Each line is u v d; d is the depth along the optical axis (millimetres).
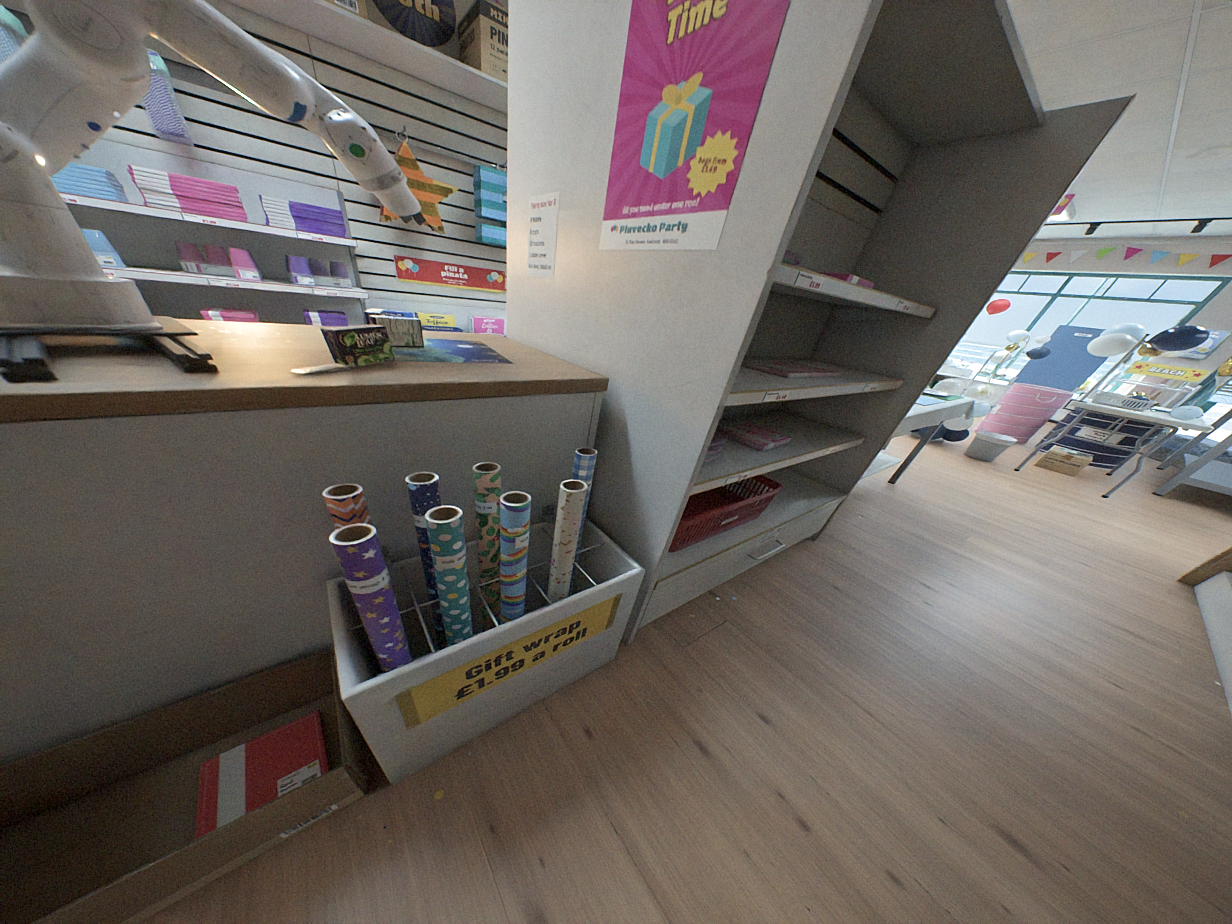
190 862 492
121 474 428
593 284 764
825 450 1191
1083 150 866
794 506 1310
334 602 597
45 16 382
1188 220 3932
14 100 451
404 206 670
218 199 1446
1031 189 938
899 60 747
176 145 1474
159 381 427
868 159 1024
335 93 1620
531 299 983
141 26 426
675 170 549
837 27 369
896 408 1271
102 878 543
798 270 659
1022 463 2879
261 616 630
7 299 436
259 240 1742
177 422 430
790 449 1130
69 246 463
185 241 1623
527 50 753
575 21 635
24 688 496
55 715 537
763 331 1187
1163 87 2145
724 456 1007
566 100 698
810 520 1384
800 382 908
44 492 402
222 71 473
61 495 411
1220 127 2423
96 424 395
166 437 432
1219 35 1770
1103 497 2604
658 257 614
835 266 1203
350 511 498
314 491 560
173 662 590
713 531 1038
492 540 686
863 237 1198
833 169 956
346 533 431
